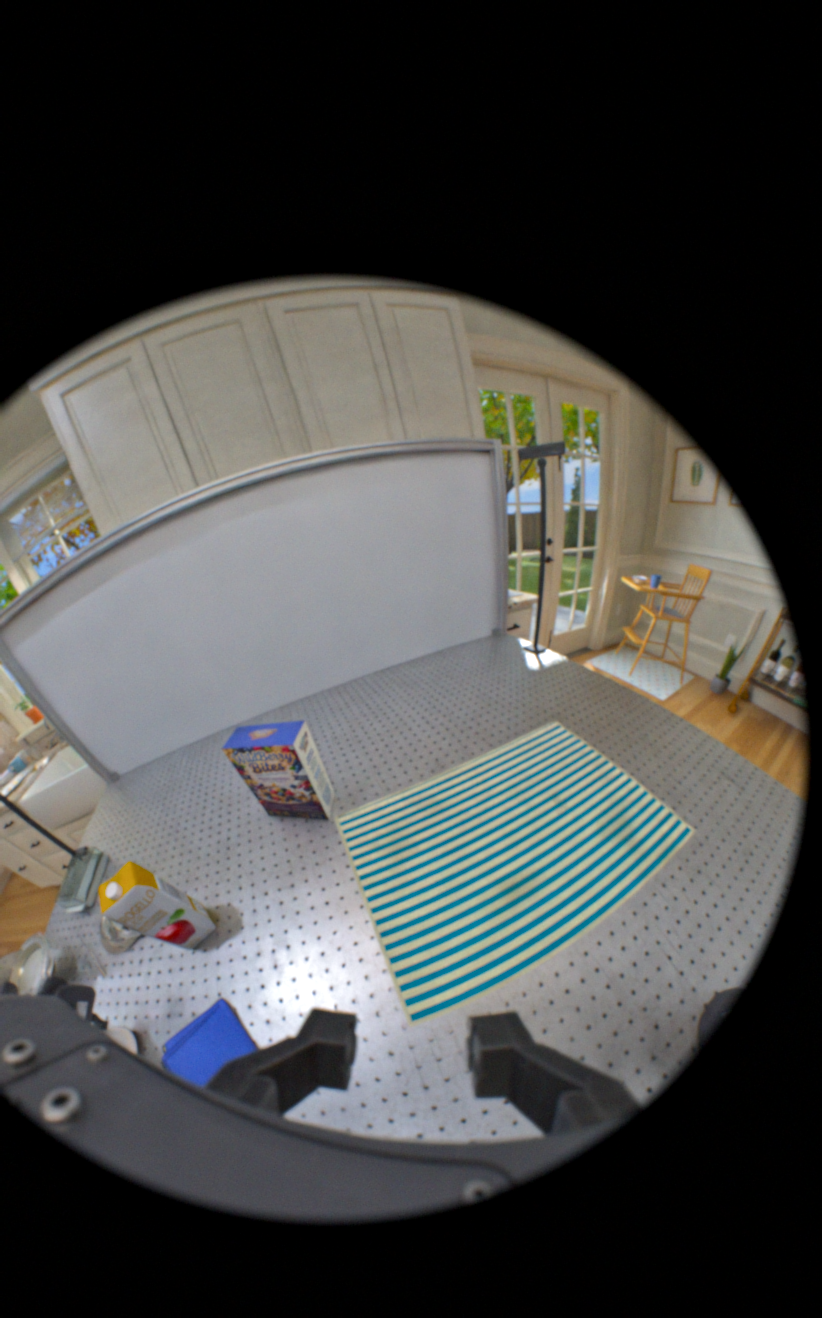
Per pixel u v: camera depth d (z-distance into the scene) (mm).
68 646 602
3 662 523
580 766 421
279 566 659
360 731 698
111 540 474
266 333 414
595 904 258
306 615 762
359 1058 221
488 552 741
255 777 472
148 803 717
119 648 661
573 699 560
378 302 355
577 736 473
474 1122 137
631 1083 102
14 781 1144
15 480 587
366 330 433
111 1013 290
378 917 352
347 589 741
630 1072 111
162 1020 282
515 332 509
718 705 1102
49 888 1623
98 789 1076
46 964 307
